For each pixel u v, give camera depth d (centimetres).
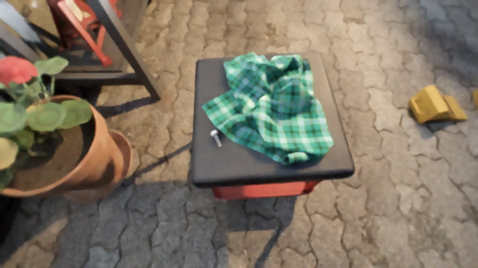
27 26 86.5
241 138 49.3
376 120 94.9
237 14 128.1
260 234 76.5
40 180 62.1
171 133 94.9
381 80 104.3
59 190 60.8
